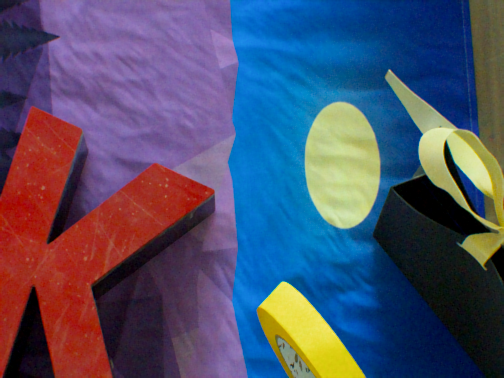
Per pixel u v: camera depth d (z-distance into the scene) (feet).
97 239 2.805
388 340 2.909
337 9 3.055
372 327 2.914
